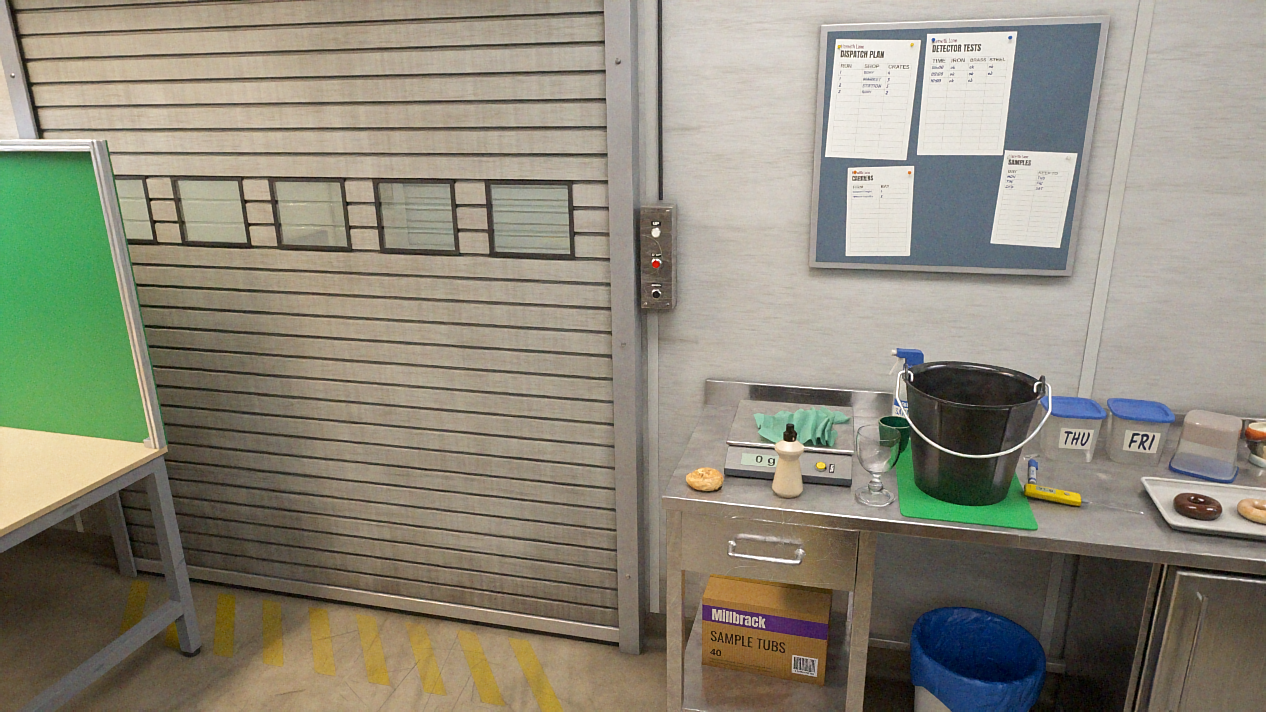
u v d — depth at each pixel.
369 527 2.956
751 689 2.235
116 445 2.637
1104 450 2.176
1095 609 2.170
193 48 2.565
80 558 3.426
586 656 2.792
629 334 2.457
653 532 2.735
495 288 2.553
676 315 2.493
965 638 2.329
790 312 2.403
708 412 2.473
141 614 3.053
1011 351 2.282
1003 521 1.817
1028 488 1.922
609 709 2.549
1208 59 1.971
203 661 2.794
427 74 2.409
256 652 2.835
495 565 2.868
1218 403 2.190
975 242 2.199
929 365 2.032
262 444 2.965
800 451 1.910
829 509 1.889
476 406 2.696
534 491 2.738
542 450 2.683
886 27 2.101
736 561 1.973
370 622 2.988
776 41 2.196
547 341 2.562
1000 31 2.040
